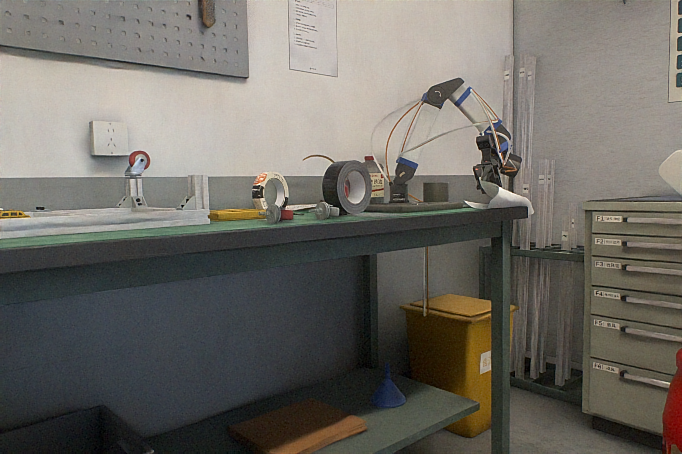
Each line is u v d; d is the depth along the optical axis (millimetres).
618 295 1803
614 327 1821
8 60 1276
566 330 2343
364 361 2040
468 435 1904
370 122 2064
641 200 1768
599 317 1857
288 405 1646
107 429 1272
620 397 1822
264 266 1021
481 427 1934
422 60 2244
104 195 1433
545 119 2583
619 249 1791
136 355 1510
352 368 2062
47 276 777
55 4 1317
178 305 1585
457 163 2433
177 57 1527
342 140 1975
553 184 2490
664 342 1706
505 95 2446
